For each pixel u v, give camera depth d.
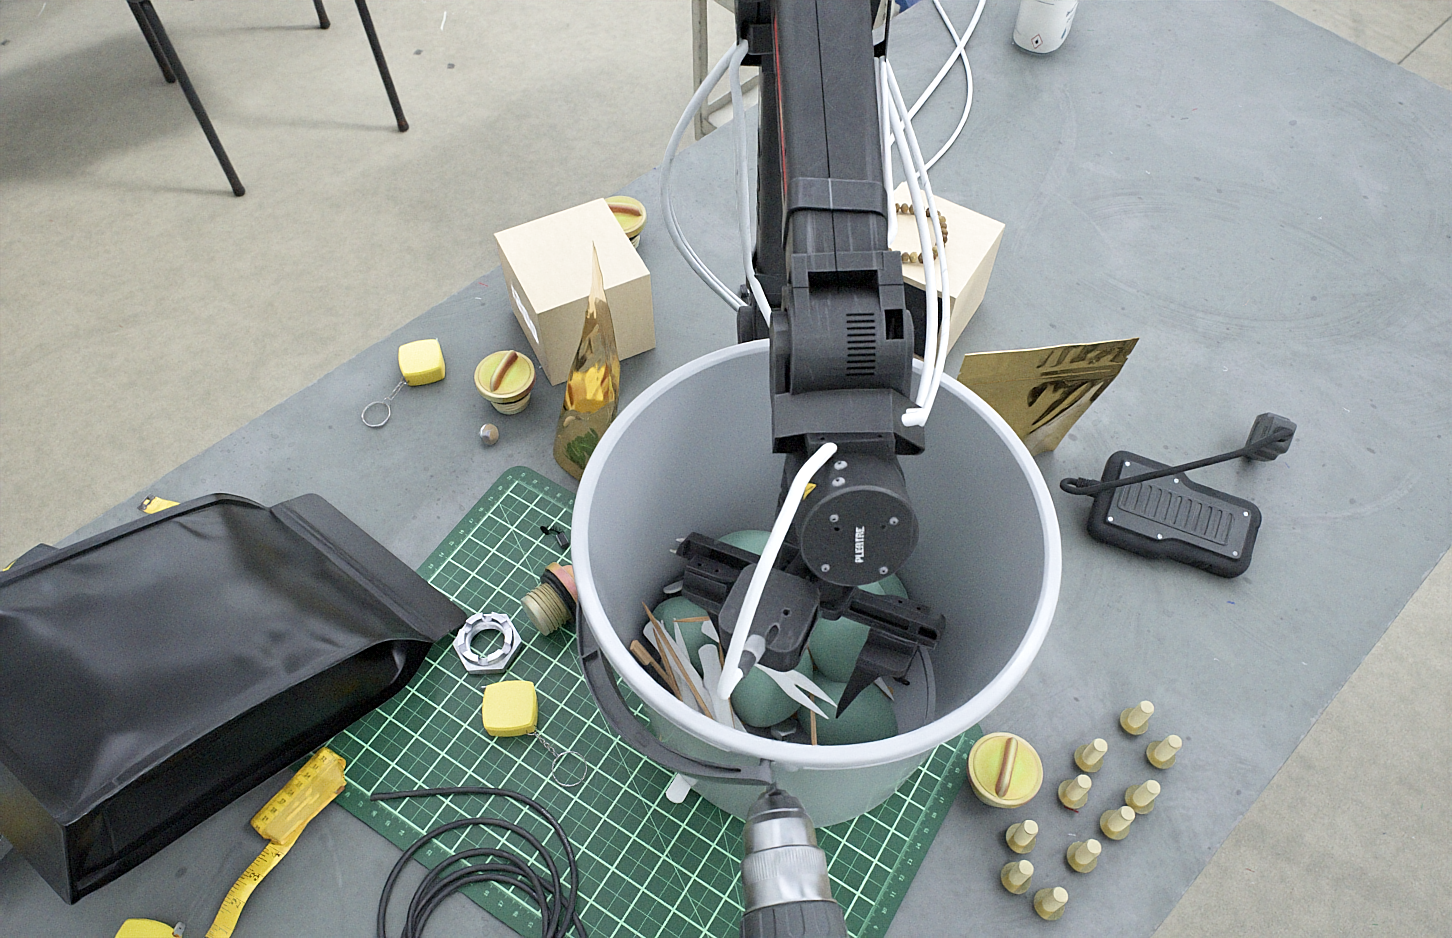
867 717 0.749
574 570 0.596
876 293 0.566
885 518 0.544
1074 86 1.215
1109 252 1.076
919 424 0.590
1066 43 1.257
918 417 0.576
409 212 2.288
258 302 2.146
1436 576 1.850
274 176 2.341
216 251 2.219
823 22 0.585
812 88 0.579
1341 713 1.714
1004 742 0.760
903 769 0.648
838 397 0.571
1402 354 1.010
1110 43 1.258
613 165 2.376
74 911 0.728
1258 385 0.987
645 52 2.592
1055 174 1.136
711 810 0.768
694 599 0.674
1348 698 1.728
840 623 0.730
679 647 0.757
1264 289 1.052
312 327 2.113
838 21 0.585
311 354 2.076
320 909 0.731
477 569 0.870
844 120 0.577
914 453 0.602
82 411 1.996
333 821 0.763
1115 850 0.760
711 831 0.760
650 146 2.411
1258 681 0.831
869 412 0.568
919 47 1.249
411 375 0.959
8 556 1.830
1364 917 1.548
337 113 2.456
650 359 0.993
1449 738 1.694
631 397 0.969
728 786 0.675
